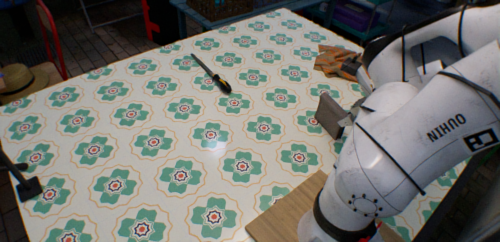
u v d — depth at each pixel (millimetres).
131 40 2667
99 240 648
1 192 1488
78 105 962
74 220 677
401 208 345
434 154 322
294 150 873
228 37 1333
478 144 302
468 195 1641
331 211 527
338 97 1064
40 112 930
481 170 1782
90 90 1020
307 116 982
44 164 785
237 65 1176
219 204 733
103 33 2745
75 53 2482
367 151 356
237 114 971
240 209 726
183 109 974
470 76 289
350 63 742
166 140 874
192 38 1310
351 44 1354
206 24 1761
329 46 1321
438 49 2915
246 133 912
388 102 421
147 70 1120
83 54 2474
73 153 819
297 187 762
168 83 1069
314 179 783
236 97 1033
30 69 1513
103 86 1039
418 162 328
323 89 1093
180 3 1971
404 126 338
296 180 797
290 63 1207
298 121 963
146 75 1097
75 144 843
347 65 735
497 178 1603
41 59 2390
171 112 961
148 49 2568
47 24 1404
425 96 331
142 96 1010
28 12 2424
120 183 760
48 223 666
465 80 289
